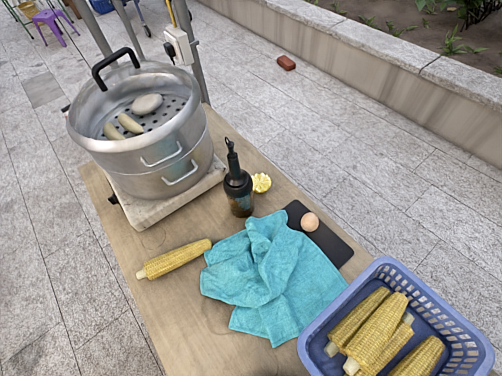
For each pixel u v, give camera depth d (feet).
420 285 1.620
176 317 1.879
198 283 2.006
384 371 1.596
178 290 1.988
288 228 2.149
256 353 1.714
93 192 2.607
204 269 2.037
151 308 1.929
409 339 1.589
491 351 1.401
